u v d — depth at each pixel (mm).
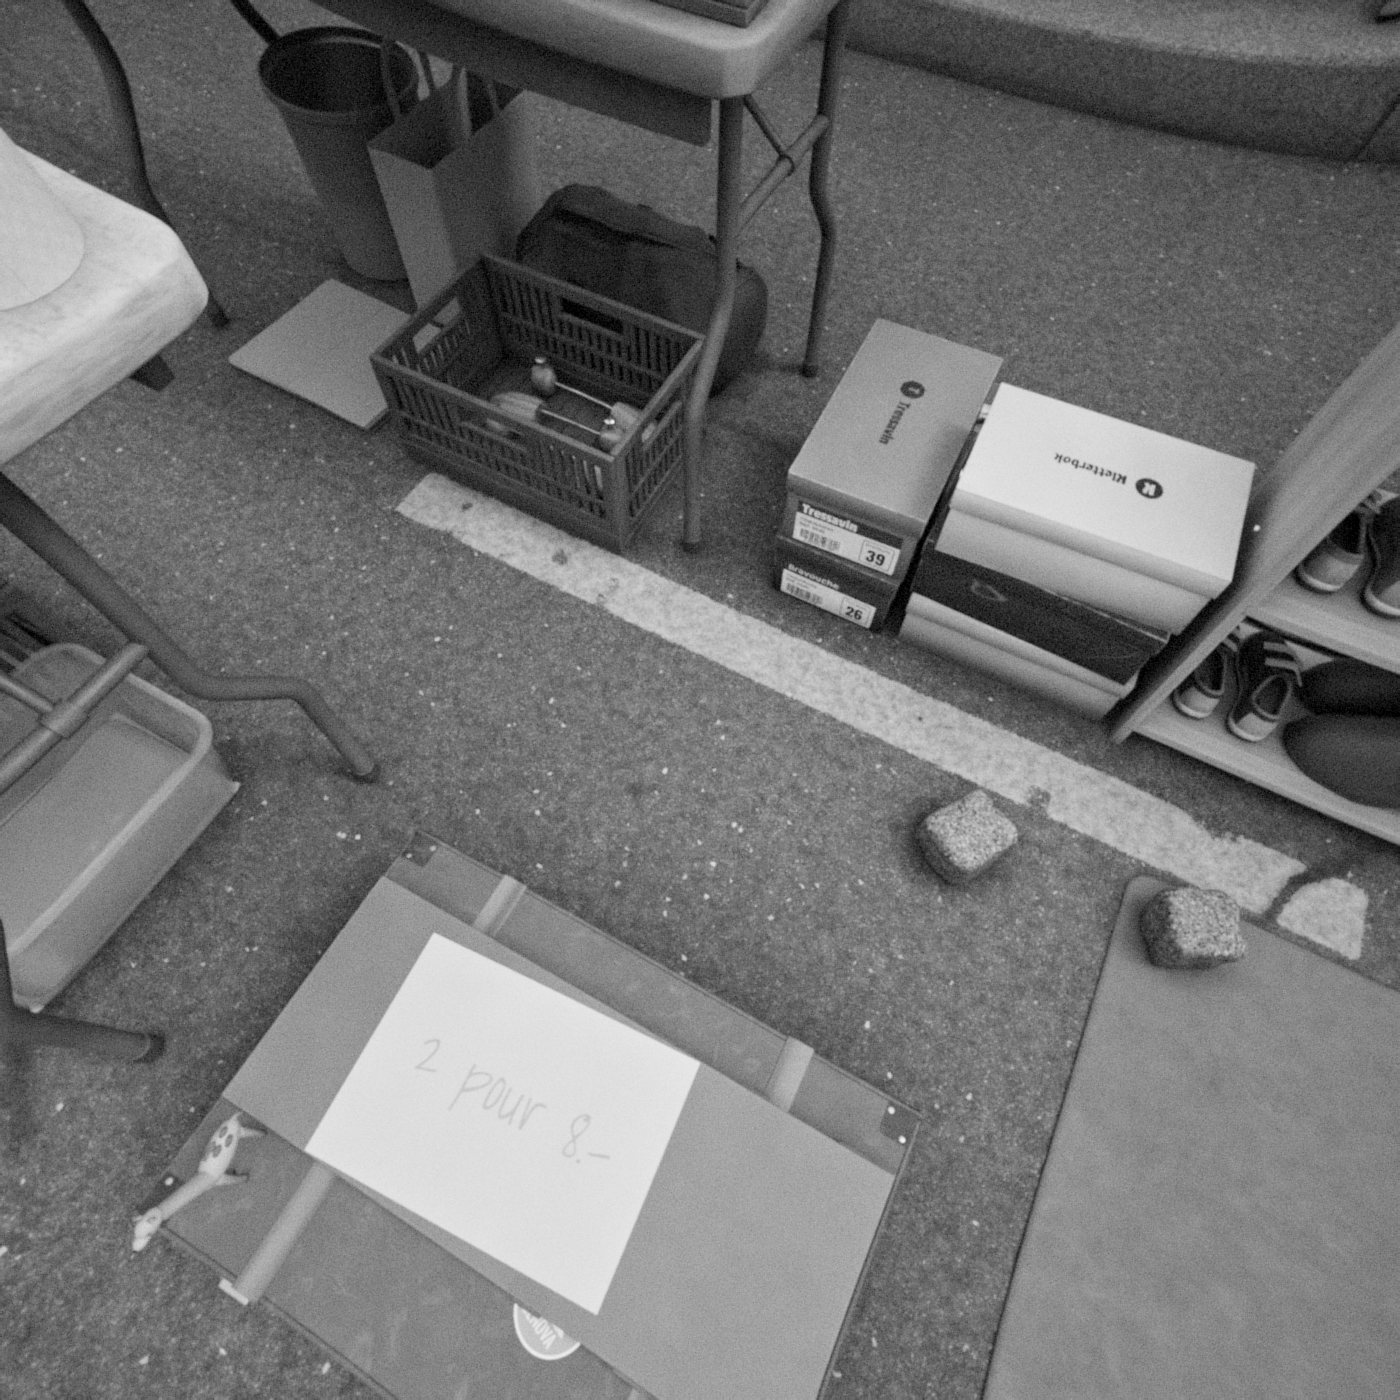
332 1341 718
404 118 1383
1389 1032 1017
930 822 1056
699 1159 765
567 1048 807
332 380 1487
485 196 1440
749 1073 820
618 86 785
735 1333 704
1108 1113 966
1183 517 964
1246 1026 1014
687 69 702
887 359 1198
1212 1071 990
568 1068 799
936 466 1104
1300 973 1045
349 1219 757
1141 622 1028
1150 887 1093
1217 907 1001
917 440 1125
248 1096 785
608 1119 778
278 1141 785
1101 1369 860
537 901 895
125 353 534
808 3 732
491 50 820
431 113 1428
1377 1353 885
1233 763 1122
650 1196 750
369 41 1500
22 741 685
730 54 683
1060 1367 858
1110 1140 953
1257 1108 972
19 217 497
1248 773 1116
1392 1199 940
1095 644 1081
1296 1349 879
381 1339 718
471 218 1434
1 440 497
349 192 1489
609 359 1420
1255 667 1143
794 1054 827
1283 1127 964
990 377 1184
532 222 1465
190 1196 696
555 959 867
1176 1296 889
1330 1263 911
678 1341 701
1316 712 1155
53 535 621
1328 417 914
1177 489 984
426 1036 811
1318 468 867
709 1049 829
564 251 1448
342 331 1548
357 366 1505
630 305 1411
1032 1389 850
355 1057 802
